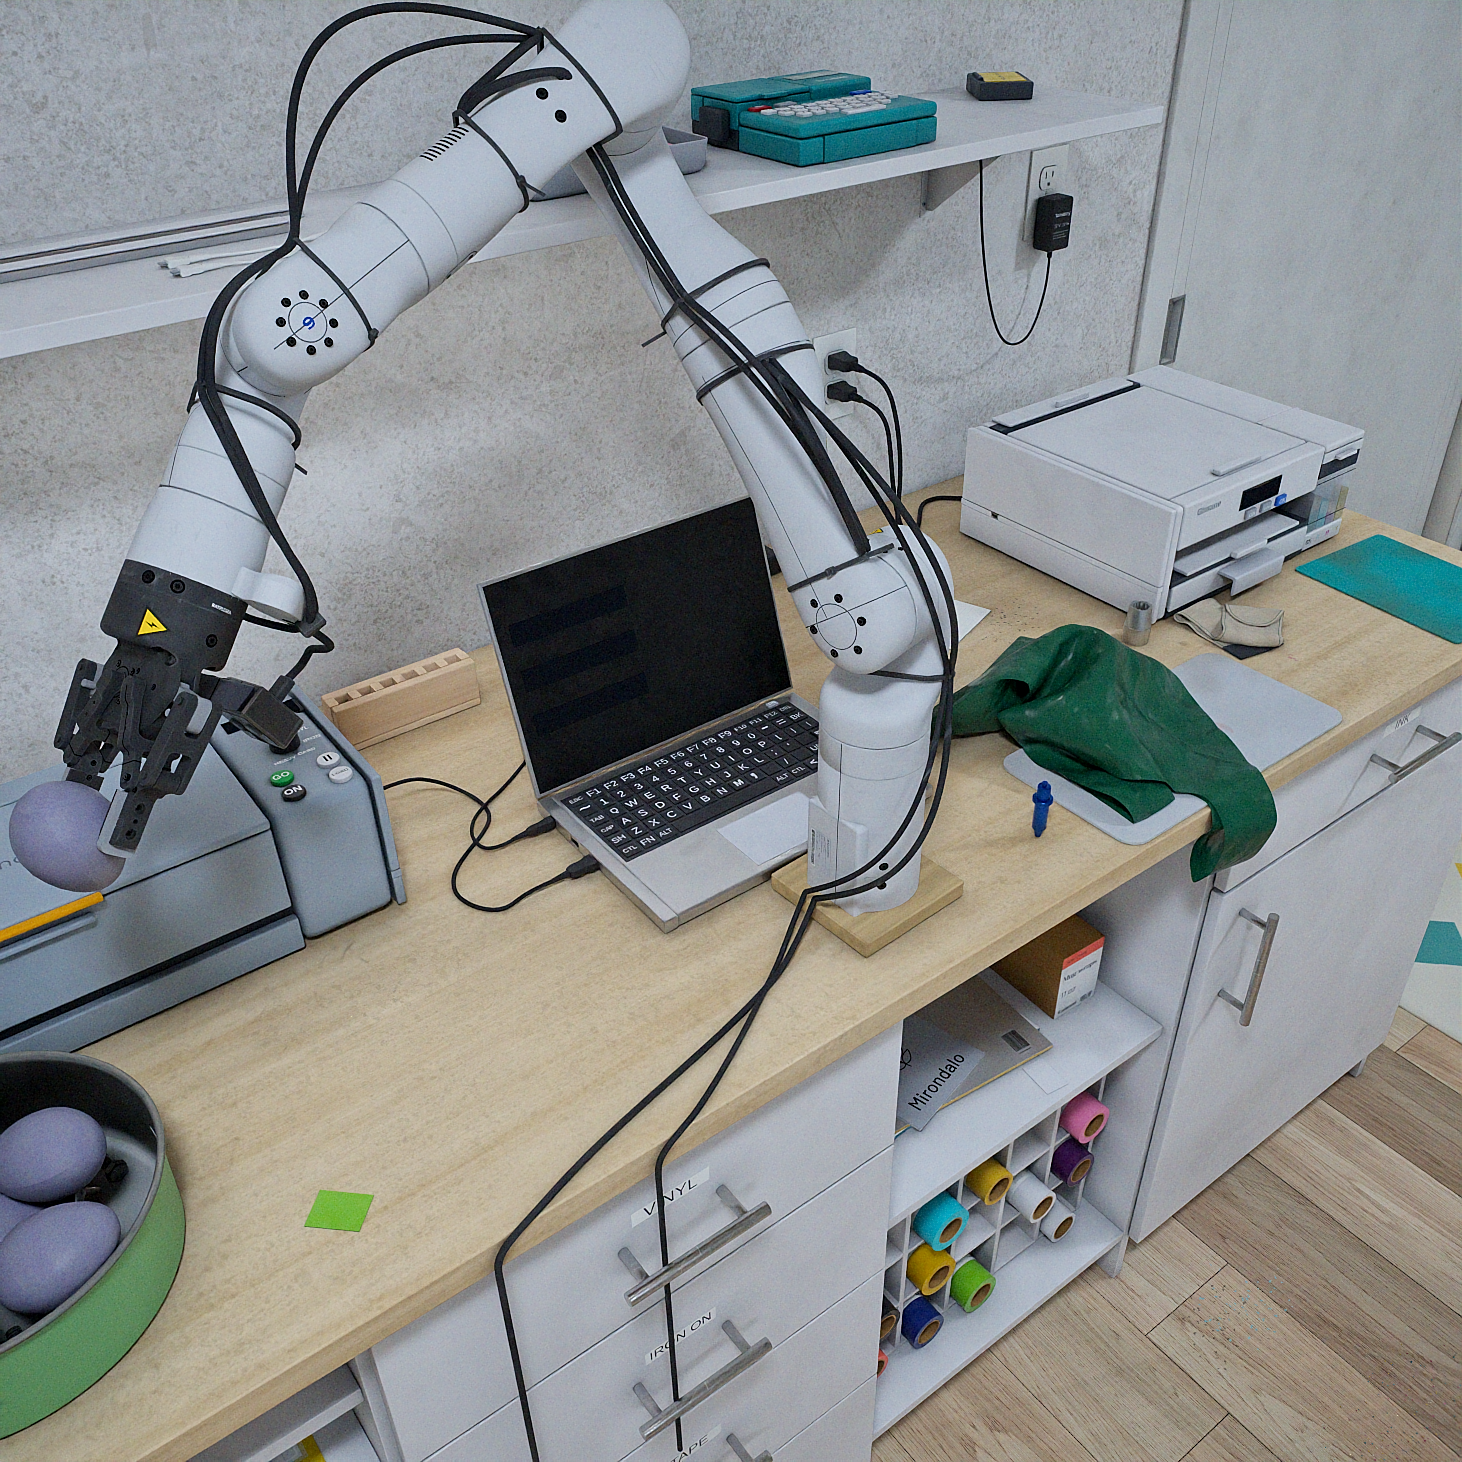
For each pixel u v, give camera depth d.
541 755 1.300
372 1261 0.914
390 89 1.247
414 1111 1.019
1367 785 1.583
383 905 1.195
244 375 0.845
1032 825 1.266
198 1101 1.030
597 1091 1.032
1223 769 1.344
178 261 1.045
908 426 1.867
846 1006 1.100
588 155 0.934
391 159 1.276
